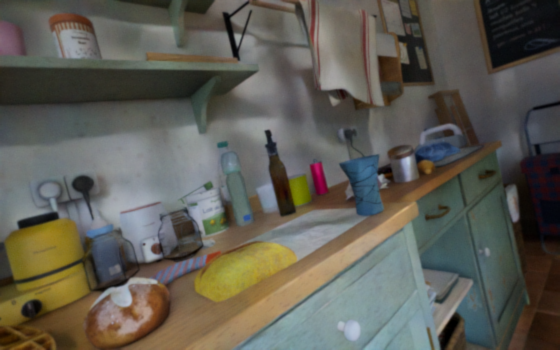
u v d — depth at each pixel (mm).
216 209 806
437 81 2340
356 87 1006
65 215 718
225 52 1076
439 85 2357
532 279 1705
